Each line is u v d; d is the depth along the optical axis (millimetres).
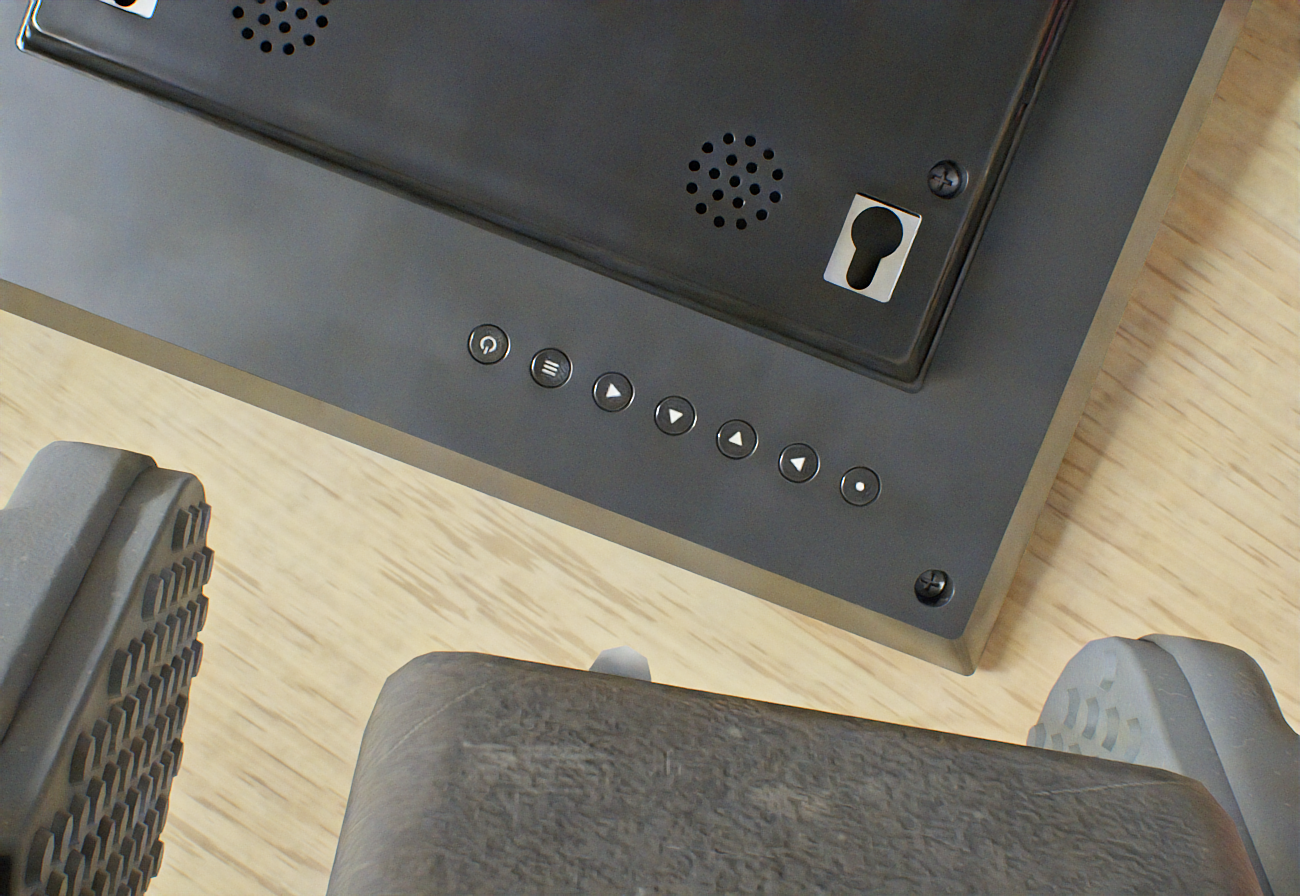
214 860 348
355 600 353
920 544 339
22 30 331
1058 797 71
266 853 349
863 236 333
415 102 319
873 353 322
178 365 342
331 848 349
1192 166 367
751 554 339
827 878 64
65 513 126
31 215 334
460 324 335
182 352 338
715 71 318
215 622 351
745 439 337
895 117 318
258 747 350
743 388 336
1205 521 363
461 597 354
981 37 317
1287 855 119
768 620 357
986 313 334
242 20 318
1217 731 131
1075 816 70
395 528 354
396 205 333
